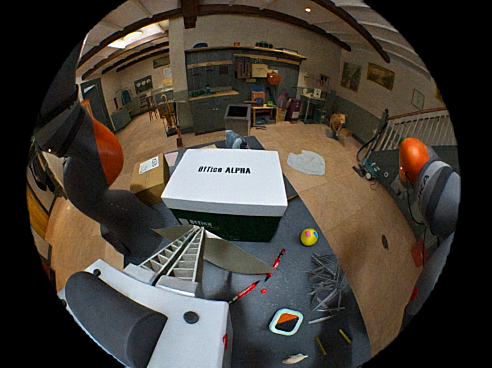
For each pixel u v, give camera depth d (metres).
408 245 0.830
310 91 2.932
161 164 0.611
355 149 2.554
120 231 0.308
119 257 0.952
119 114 3.225
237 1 0.730
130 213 0.337
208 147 0.899
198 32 1.356
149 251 0.405
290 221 0.534
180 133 2.799
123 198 0.333
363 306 0.578
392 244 0.962
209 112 2.385
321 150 2.364
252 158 0.415
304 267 0.400
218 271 0.400
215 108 2.358
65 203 1.229
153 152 2.311
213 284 0.366
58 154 0.071
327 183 1.762
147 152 2.329
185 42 1.447
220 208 0.322
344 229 1.260
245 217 0.348
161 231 0.214
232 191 0.327
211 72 2.101
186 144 2.438
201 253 0.113
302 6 0.622
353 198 1.563
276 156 0.425
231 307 0.312
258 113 3.095
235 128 2.003
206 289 0.351
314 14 0.764
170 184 0.341
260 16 1.266
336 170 1.969
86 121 0.124
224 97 2.221
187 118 2.571
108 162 0.224
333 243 1.165
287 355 0.159
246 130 2.001
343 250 1.091
